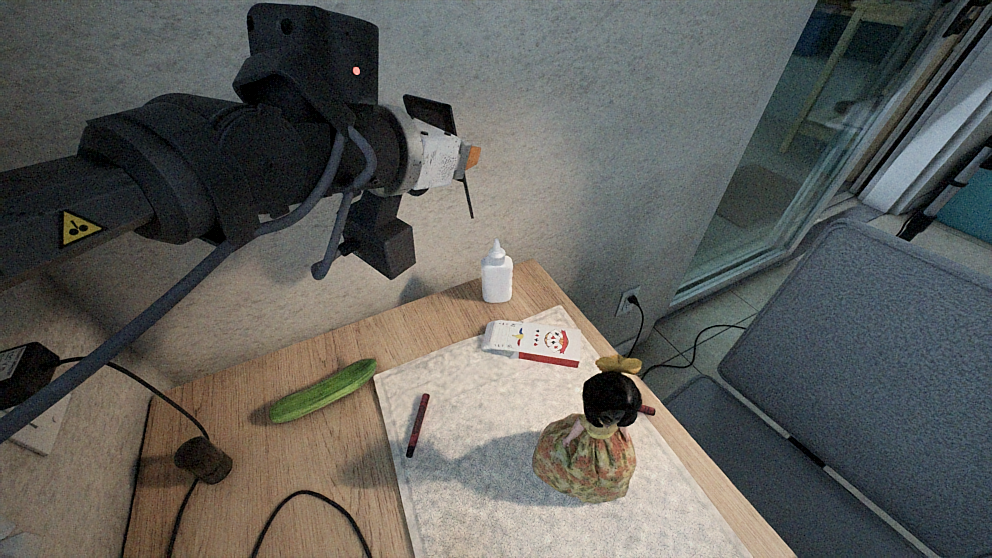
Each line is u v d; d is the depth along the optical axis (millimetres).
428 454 467
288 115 212
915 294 526
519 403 513
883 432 607
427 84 497
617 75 628
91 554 372
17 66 329
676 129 781
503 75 537
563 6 515
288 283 587
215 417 511
